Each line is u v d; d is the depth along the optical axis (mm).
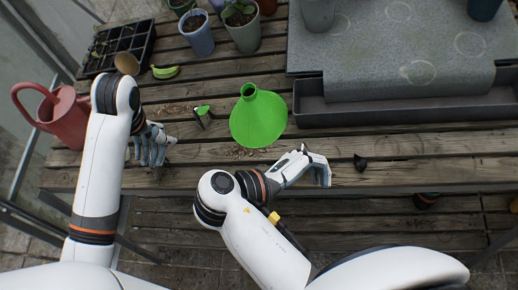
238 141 793
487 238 1014
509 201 1033
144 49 954
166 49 1010
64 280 89
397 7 770
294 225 1190
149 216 1348
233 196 473
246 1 868
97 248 486
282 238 462
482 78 651
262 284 442
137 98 549
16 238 1852
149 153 746
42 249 1772
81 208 487
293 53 781
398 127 713
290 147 756
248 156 772
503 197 1044
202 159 799
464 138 664
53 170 909
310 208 1203
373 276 110
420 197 1018
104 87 512
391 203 1137
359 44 747
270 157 758
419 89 702
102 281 95
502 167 618
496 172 617
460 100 699
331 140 739
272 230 463
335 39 770
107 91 511
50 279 88
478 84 664
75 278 90
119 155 520
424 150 676
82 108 841
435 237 1050
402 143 695
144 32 1048
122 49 1018
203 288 1464
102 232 494
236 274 1458
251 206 477
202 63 941
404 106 727
